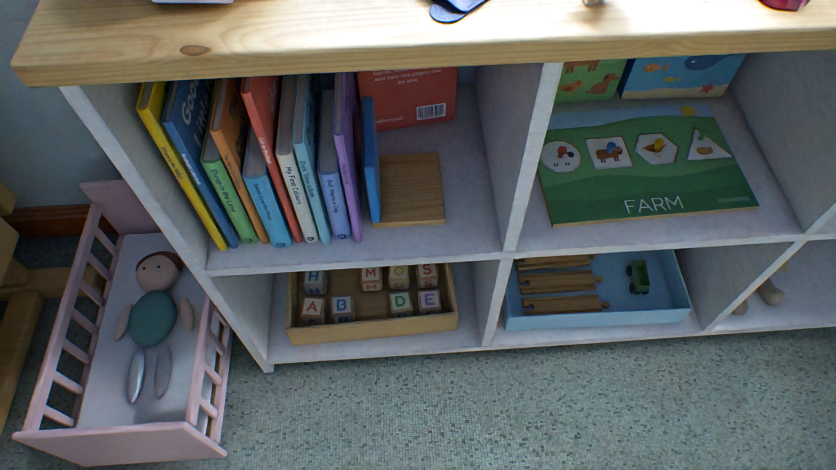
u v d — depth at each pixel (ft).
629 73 2.820
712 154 2.721
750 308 3.528
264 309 3.378
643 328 3.458
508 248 2.441
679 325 3.468
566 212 2.541
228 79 2.020
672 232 2.517
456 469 3.206
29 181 3.615
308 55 1.431
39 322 3.697
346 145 2.027
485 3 1.517
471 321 3.486
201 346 2.956
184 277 3.544
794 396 3.423
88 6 1.516
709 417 3.358
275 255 2.457
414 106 2.751
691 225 2.537
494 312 2.993
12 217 3.844
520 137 1.953
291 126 2.085
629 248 2.506
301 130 1.986
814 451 3.250
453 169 2.713
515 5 1.512
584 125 2.826
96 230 3.448
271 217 2.275
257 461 3.231
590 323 3.411
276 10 1.503
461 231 2.522
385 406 3.399
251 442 3.288
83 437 2.685
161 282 3.354
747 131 2.842
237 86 2.126
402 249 2.472
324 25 1.469
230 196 2.193
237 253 2.463
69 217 3.872
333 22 1.475
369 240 2.498
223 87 2.011
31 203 3.805
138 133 1.876
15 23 2.659
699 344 3.606
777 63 2.615
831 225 2.535
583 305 3.486
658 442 3.282
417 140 2.813
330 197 2.234
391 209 2.540
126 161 1.803
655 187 2.616
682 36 1.461
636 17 1.484
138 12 1.501
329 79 2.944
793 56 2.506
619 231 2.520
